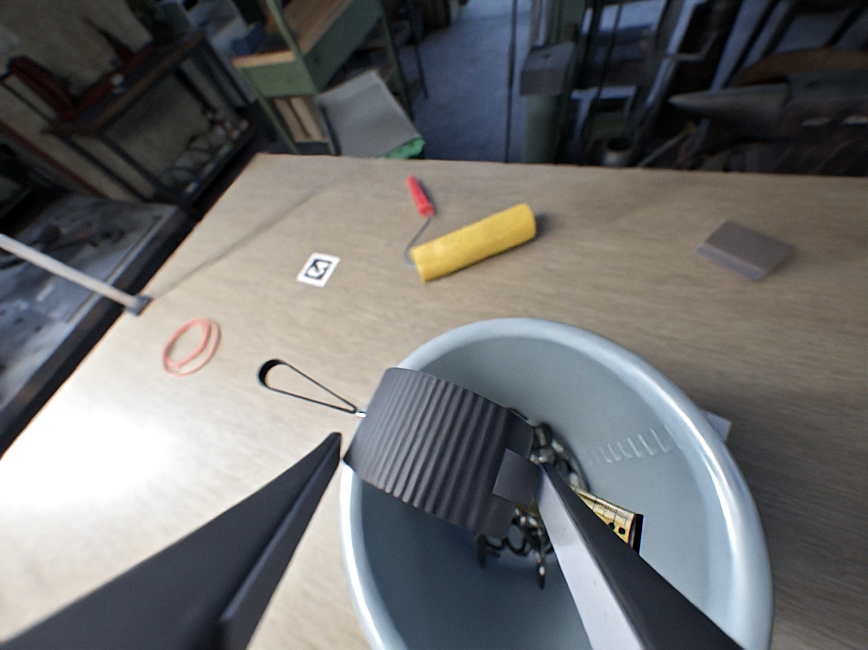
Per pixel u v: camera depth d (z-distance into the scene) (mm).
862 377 408
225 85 3270
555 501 96
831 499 364
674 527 229
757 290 487
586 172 683
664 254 552
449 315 602
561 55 927
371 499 254
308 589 451
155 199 2632
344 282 709
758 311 474
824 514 360
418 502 85
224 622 52
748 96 843
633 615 62
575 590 79
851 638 316
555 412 397
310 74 1570
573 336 251
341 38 1699
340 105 1494
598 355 245
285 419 586
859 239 485
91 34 2204
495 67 2655
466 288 621
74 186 2392
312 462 94
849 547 344
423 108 2638
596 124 1900
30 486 662
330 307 685
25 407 982
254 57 1580
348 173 900
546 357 290
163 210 1252
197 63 2808
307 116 1828
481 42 2911
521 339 273
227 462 575
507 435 98
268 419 595
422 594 250
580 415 348
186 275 867
